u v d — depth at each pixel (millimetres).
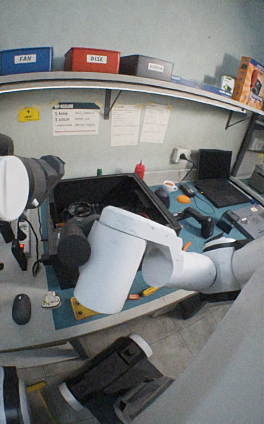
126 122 842
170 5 521
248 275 271
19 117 631
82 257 179
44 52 369
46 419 610
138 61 480
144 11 520
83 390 666
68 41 520
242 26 652
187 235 805
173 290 584
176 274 246
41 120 681
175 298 563
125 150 940
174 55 697
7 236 623
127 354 882
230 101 674
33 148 739
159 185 1124
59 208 774
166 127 942
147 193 694
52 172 308
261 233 858
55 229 553
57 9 416
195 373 67
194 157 1162
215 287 313
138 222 197
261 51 790
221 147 1202
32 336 405
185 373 94
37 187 250
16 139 681
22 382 137
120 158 958
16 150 709
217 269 324
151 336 1157
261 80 768
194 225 865
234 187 1210
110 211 202
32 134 700
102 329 465
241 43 728
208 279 295
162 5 515
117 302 196
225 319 129
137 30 573
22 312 424
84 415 680
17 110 609
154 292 572
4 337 379
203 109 951
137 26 561
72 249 175
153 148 999
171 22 581
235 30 665
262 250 248
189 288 289
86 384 717
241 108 750
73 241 175
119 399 493
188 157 1141
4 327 402
